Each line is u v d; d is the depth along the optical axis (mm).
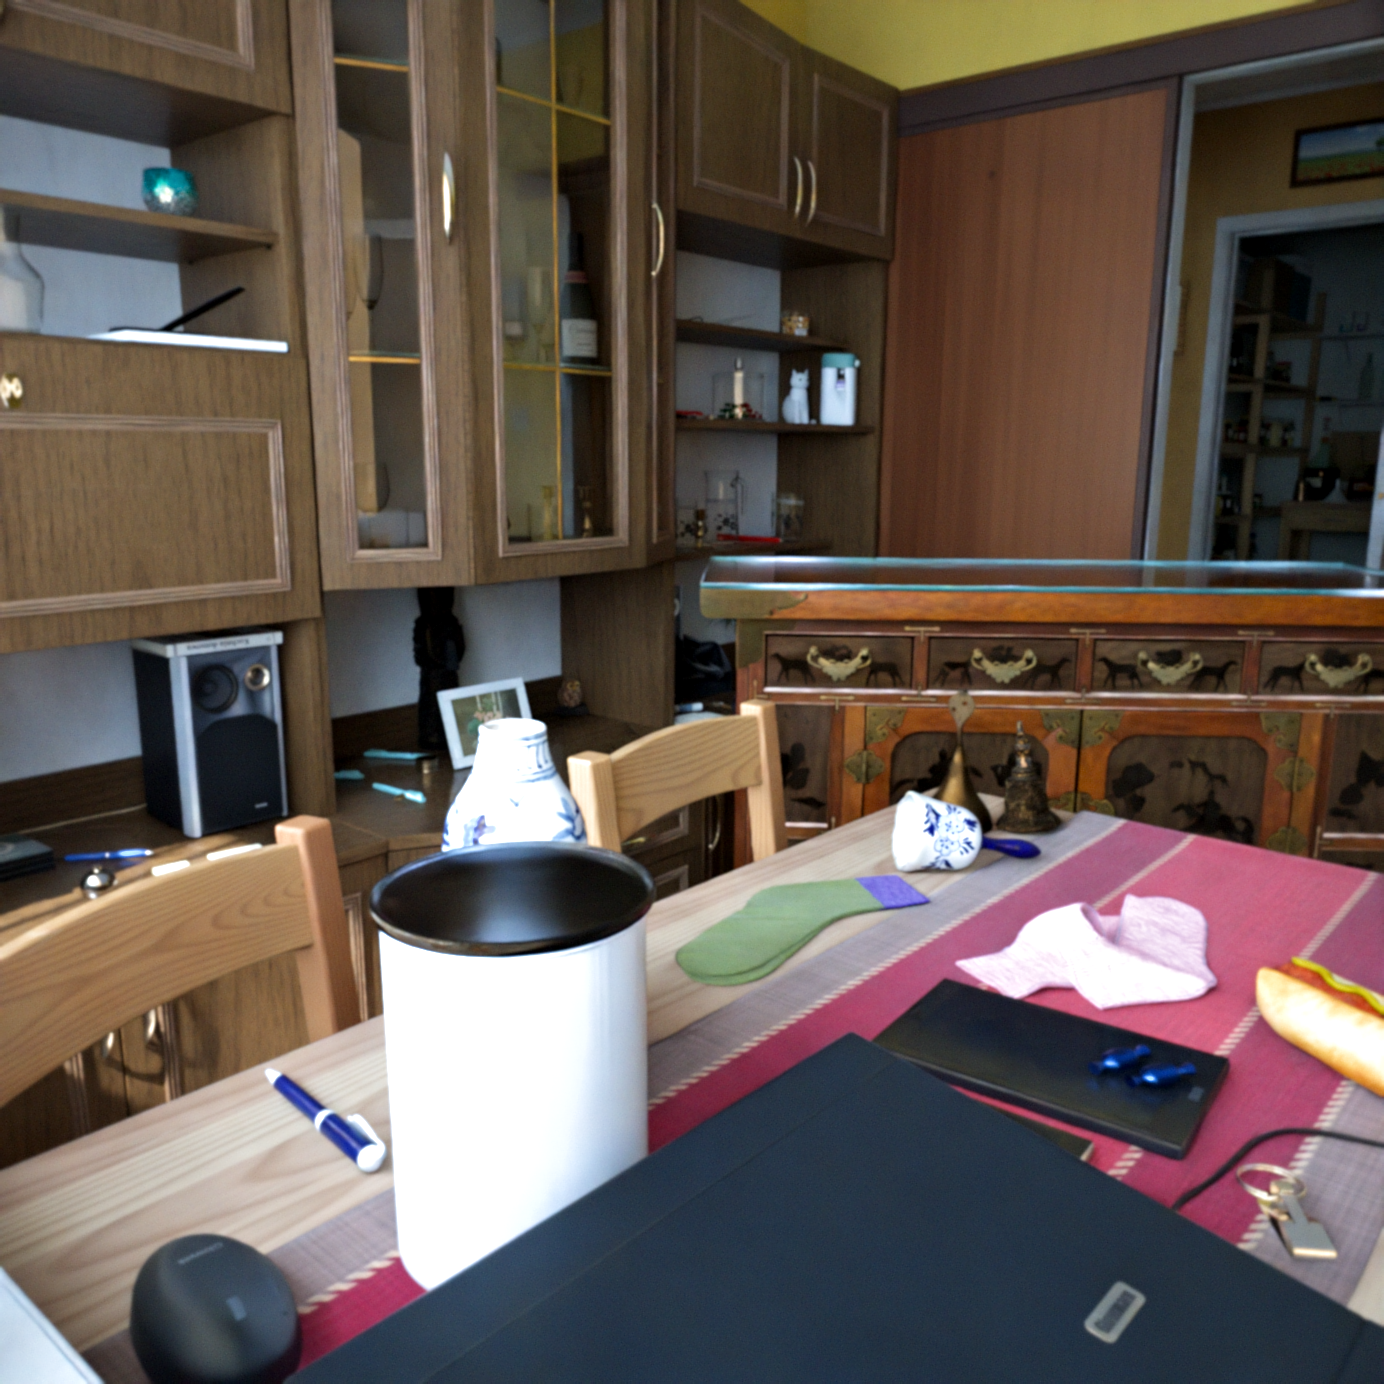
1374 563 3834
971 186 2966
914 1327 439
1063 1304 458
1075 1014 804
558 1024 499
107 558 1655
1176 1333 450
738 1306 439
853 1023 790
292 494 1860
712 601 1640
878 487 3234
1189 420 4890
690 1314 432
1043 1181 527
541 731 682
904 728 1678
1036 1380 422
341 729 2389
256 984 1762
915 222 3078
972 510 3095
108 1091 1607
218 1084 711
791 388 3351
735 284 3173
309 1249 562
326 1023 898
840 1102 565
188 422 1713
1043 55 2873
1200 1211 596
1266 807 1677
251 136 1827
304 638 1943
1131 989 830
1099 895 1021
